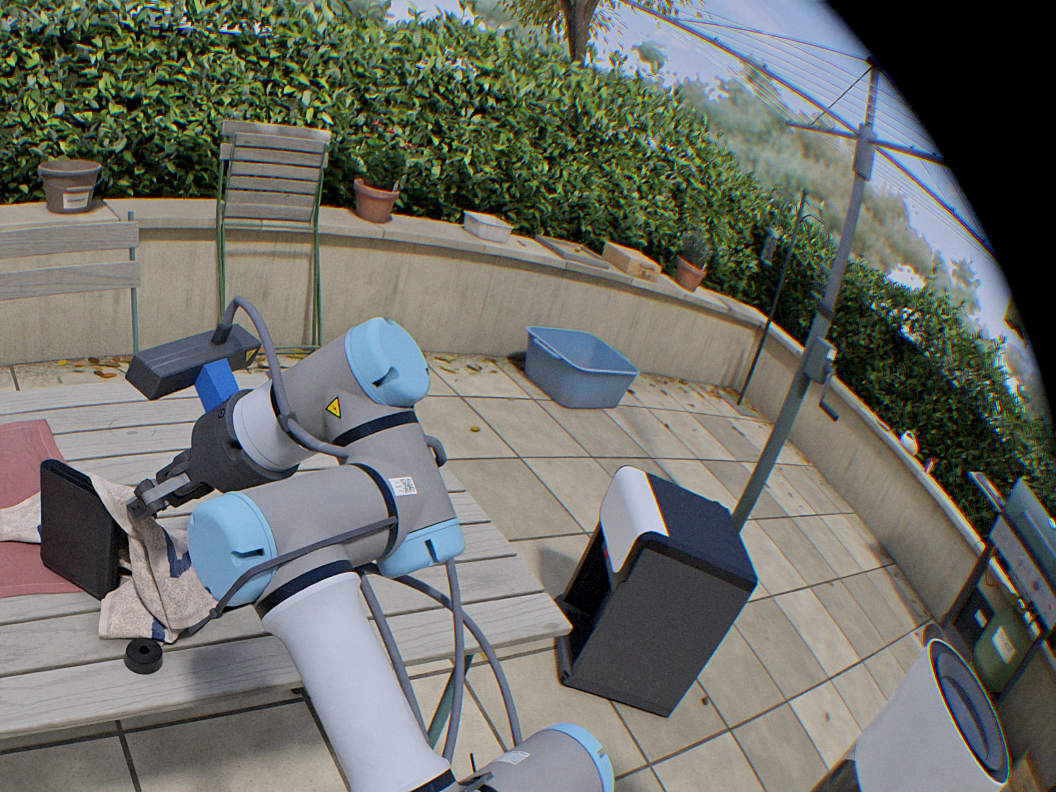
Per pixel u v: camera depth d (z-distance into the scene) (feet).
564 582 6.579
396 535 1.512
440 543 1.516
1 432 3.381
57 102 7.695
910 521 7.439
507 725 5.420
